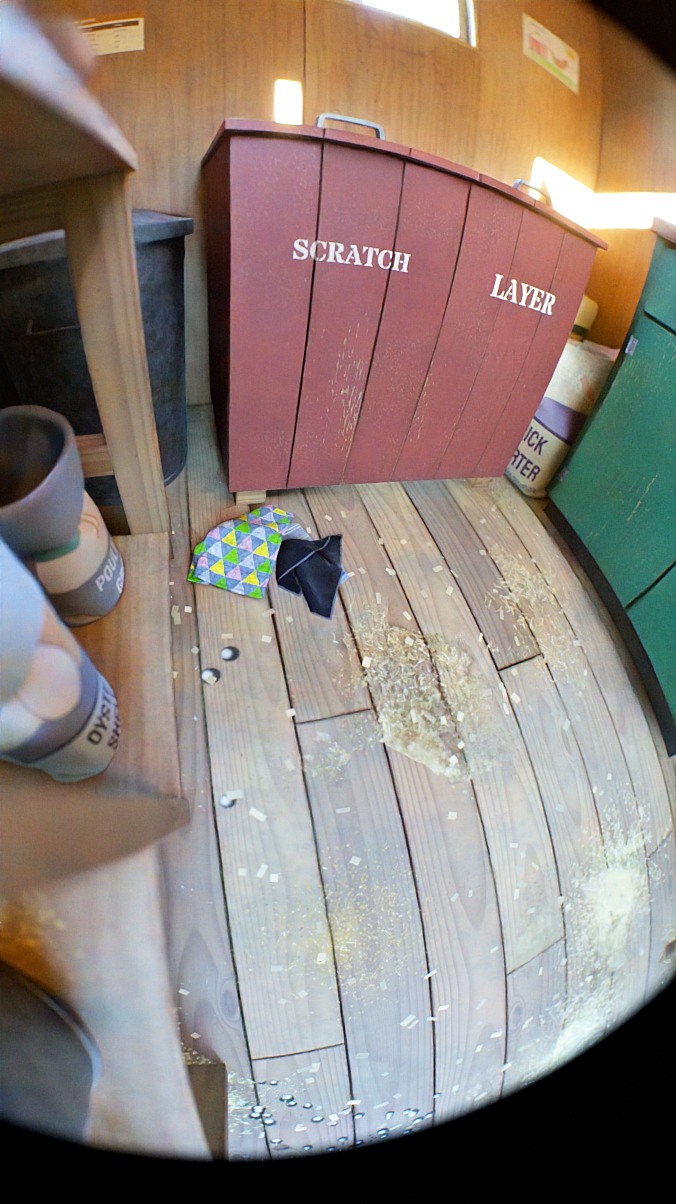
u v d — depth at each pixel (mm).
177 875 377
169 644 547
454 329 564
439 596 694
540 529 816
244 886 365
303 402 674
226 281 523
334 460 790
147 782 407
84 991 105
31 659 261
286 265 479
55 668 298
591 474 612
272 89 487
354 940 287
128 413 505
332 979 242
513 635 617
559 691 517
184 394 836
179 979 252
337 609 684
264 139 328
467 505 878
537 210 354
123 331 415
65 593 476
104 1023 85
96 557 486
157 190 689
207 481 934
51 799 87
